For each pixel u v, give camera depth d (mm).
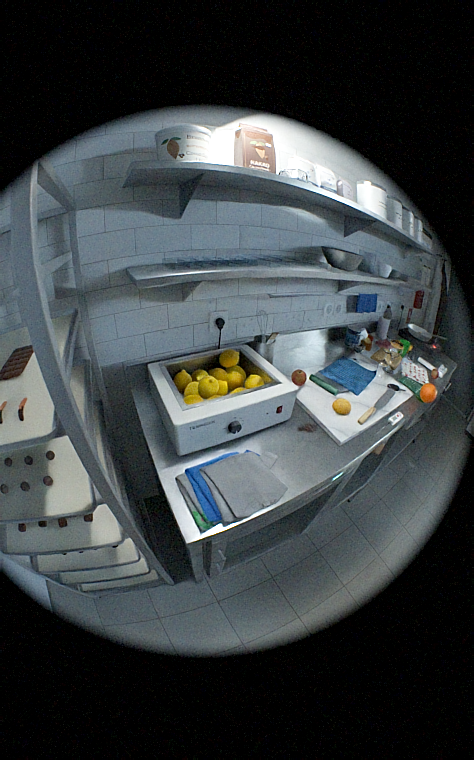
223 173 505
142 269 713
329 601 817
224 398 707
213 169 470
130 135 487
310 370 1039
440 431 1754
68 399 276
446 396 2183
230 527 521
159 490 1384
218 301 983
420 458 1547
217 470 629
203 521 530
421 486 1311
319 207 883
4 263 569
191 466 678
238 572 1079
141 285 588
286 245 947
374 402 842
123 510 440
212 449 729
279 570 1062
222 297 980
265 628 752
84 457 331
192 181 572
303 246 977
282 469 657
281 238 920
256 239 888
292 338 1213
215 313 997
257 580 1025
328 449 703
